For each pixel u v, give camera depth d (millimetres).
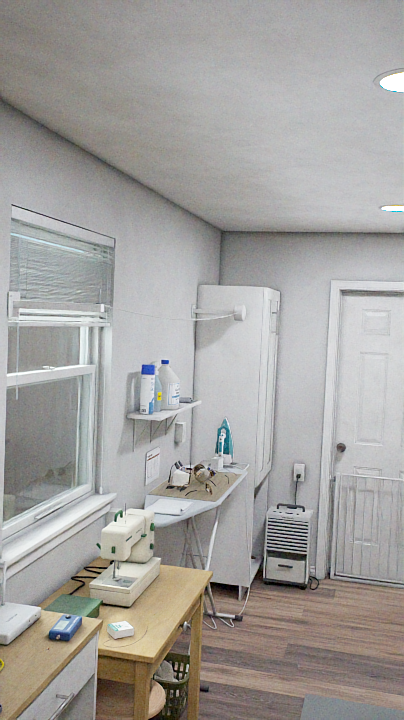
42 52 1748
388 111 2100
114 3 1457
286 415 5019
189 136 2483
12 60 1814
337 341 4957
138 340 3484
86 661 2103
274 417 5041
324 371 4939
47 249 2563
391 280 4799
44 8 1497
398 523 4971
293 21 1505
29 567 2508
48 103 2169
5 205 2213
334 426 5008
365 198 3536
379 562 4932
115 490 3294
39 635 2061
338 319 4925
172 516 3157
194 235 4376
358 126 2270
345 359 5002
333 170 2928
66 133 2519
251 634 4072
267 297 4457
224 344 4493
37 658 1925
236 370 4481
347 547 5060
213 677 3567
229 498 4532
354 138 2416
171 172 3108
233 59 1736
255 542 5089
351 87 1903
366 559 5031
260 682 3539
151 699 2504
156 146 2649
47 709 1863
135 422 3493
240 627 4158
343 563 4995
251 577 4647
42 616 2190
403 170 2874
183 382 4323
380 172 2929
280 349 5008
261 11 1463
